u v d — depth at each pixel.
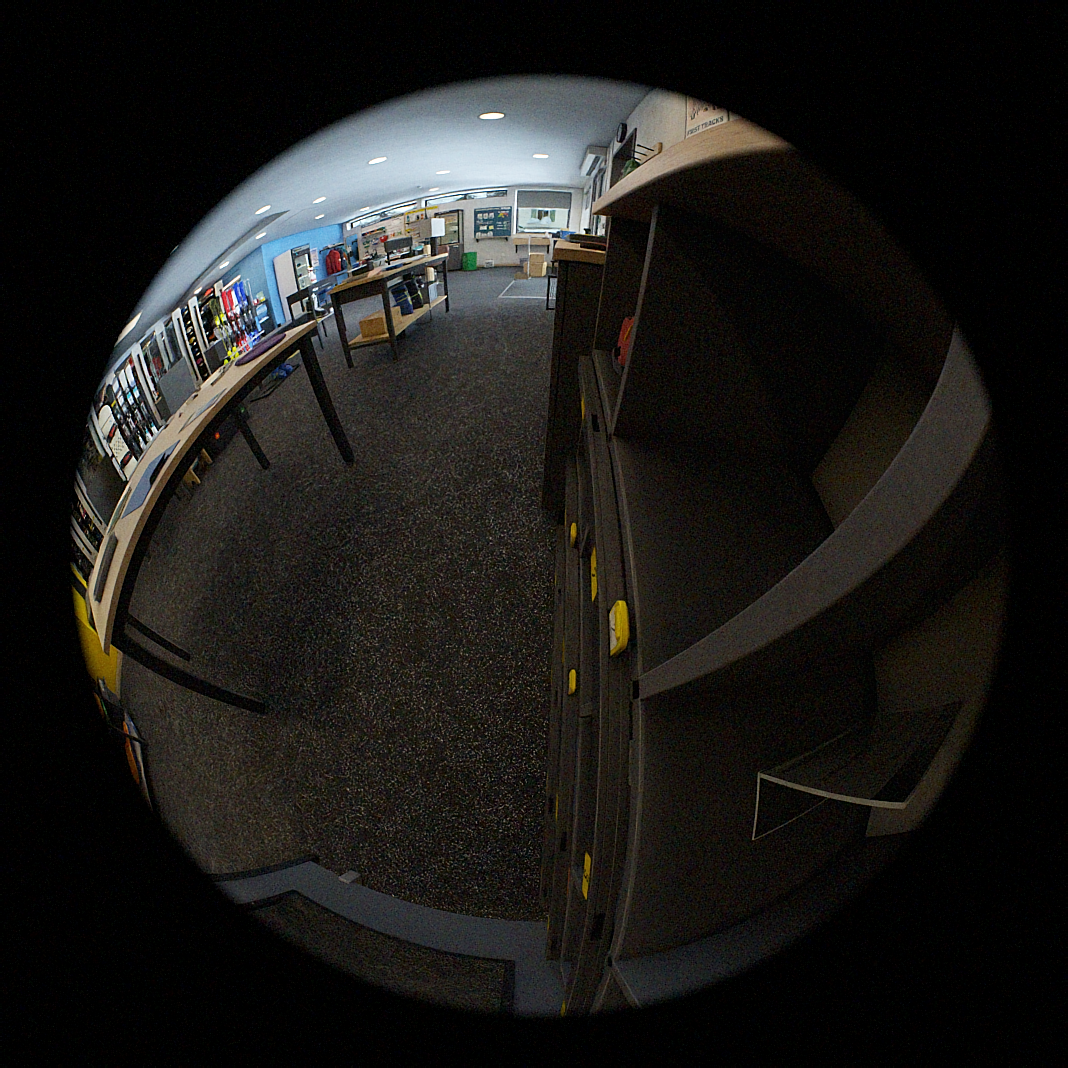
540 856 0.553
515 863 0.535
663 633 0.235
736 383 0.277
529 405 1.577
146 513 0.239
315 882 0.257
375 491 1.213
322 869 0.344
